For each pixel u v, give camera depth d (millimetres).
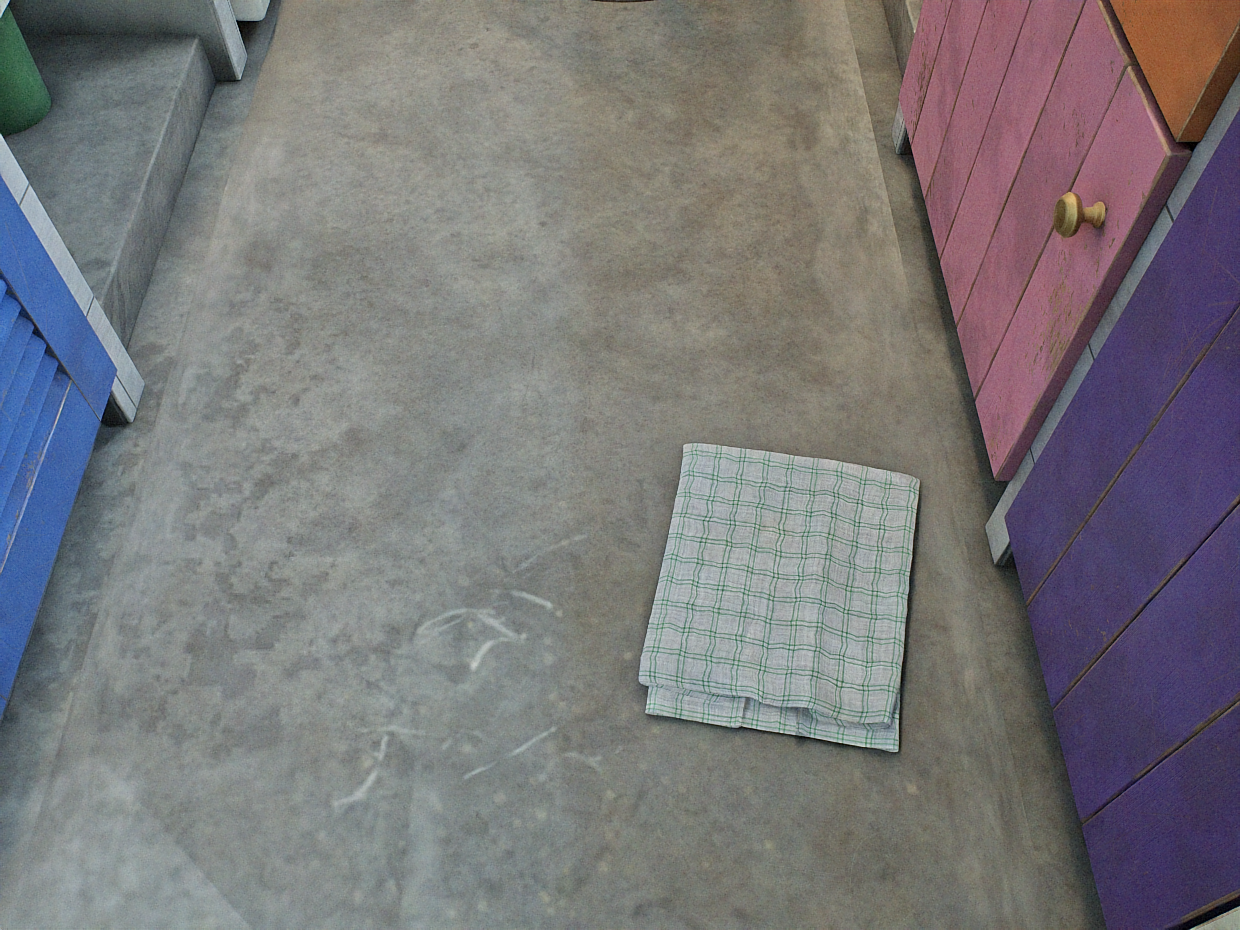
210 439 1196
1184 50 701
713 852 940
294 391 1235
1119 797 796
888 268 1349
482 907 914
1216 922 669
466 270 1346
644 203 1417
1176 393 716
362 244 1372
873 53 1605
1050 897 919
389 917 909
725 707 1010
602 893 921
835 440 1196
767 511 1132
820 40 1624
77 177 1325
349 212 1406
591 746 995
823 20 1653
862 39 1625
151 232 1337
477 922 907
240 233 1383
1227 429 654
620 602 1080
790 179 1444
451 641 1055
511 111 1526
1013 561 1093
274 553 1112
